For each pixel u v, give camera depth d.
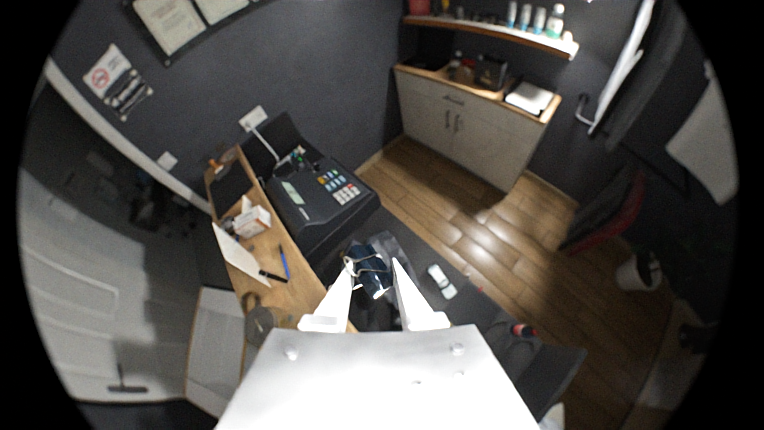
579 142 1.035
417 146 2.076
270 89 1.021
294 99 1.159
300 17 0.864
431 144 1.853
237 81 0.870
